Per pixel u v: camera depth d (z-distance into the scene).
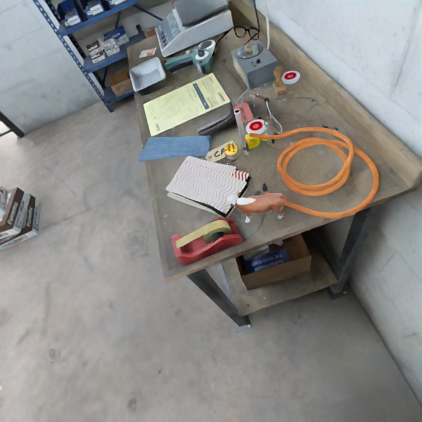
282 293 1.191
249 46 0.916
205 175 0.736
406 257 0.751
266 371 1.218
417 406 1.022
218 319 1.400
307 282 1.186
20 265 2.007
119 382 1.370
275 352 1.248
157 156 0.843
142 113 1.015
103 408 1.325
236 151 0.721
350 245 0.869
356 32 0.608
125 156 2.361
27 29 2.379
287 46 0.895
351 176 0.624
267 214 0.633
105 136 2.619
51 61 2.614
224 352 1.308
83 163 2.480
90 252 1.885
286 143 0.734
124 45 2.527
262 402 1.162
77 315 1.645
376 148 0.631
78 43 2.555
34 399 1.444
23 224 2.051
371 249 0.939
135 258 1.752
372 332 1.185
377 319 1.129
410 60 0.498
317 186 0.622
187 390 1.266
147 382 1.333
